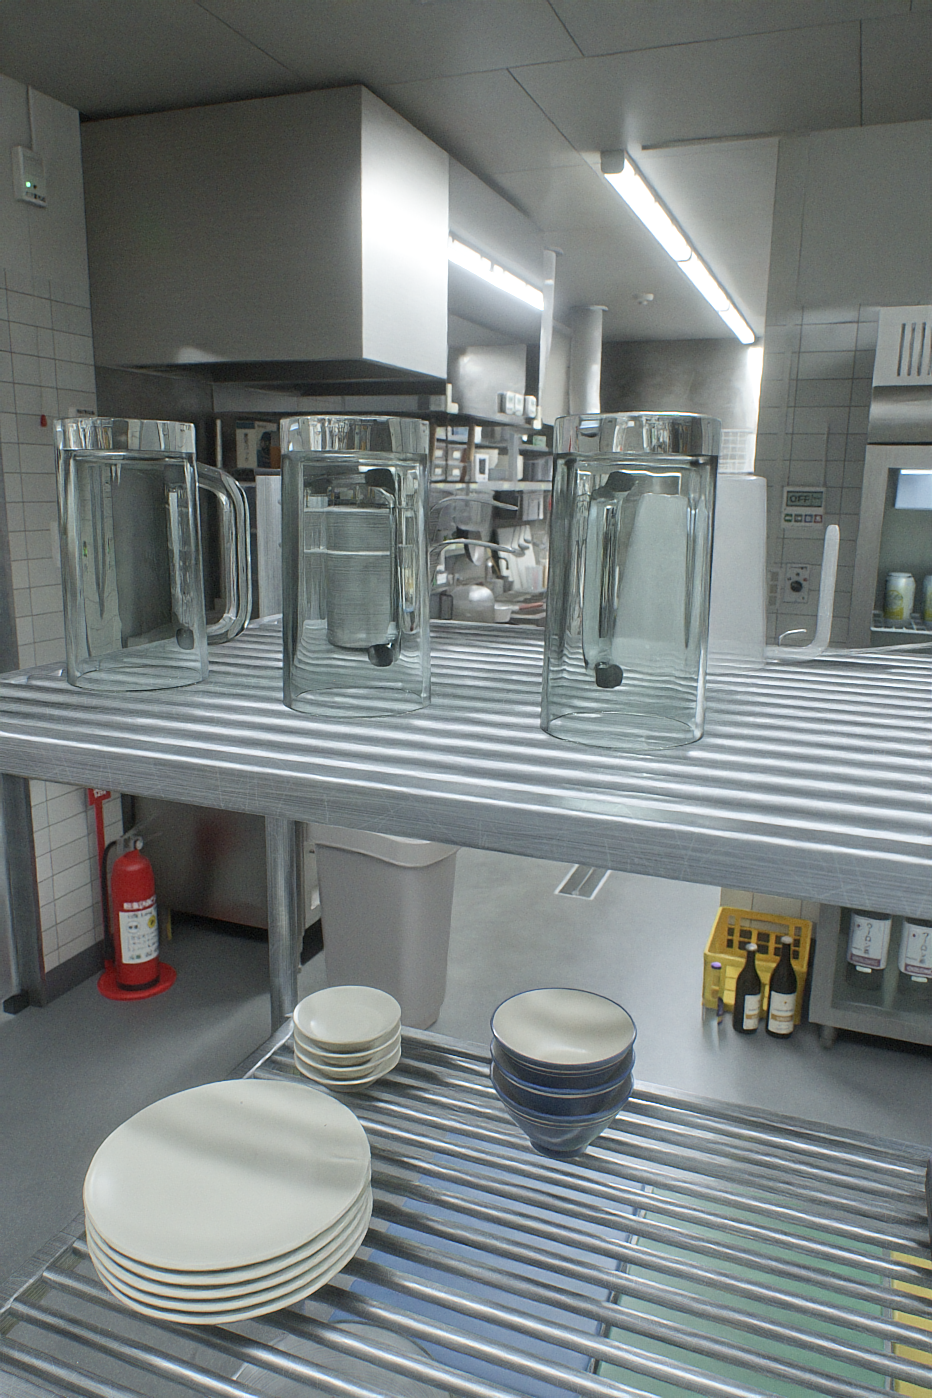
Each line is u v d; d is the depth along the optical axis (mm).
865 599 2382
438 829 390
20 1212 2063
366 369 3087
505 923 3454
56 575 2749
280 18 2107
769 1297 655
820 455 2873
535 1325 628
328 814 407
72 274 2699
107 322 2762
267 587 895
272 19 2112
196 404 3247
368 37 2190
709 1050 2700
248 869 3022
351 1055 832
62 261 2662
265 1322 632
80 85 2488
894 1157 798
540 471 5601
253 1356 604
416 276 2748
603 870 3947
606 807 372
